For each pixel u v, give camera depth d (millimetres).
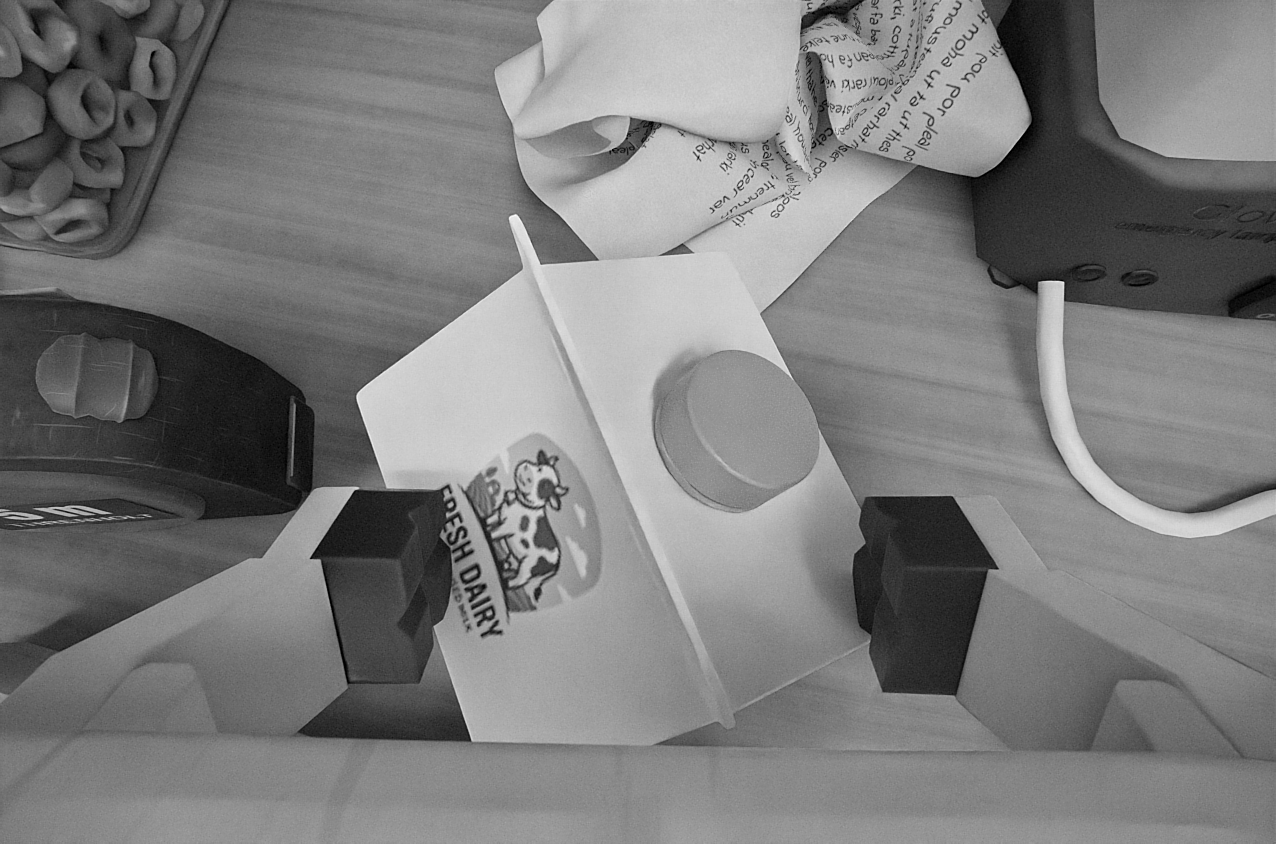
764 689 90
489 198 222
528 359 101
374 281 215
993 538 86
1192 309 199
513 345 102
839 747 180
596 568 95
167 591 193
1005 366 204
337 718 184
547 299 84
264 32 240
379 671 90
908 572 82
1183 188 155
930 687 89
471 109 230
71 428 139
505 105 219
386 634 88
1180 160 153
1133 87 147
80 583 194
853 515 109
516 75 220
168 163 227
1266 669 182
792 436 97
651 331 107
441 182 223
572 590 96
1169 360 204
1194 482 195
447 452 107
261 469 174
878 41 211
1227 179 153
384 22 239
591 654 94
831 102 198
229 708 77
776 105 181
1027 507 194
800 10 187
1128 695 64
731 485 92
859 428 201
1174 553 190
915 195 219
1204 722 61
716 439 91
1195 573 189
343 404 206
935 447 199
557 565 97
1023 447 198
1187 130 145
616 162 219
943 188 219
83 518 168
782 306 210
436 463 108
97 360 141
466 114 229
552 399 99
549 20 206
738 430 93
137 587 193
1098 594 77
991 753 51
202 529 197
